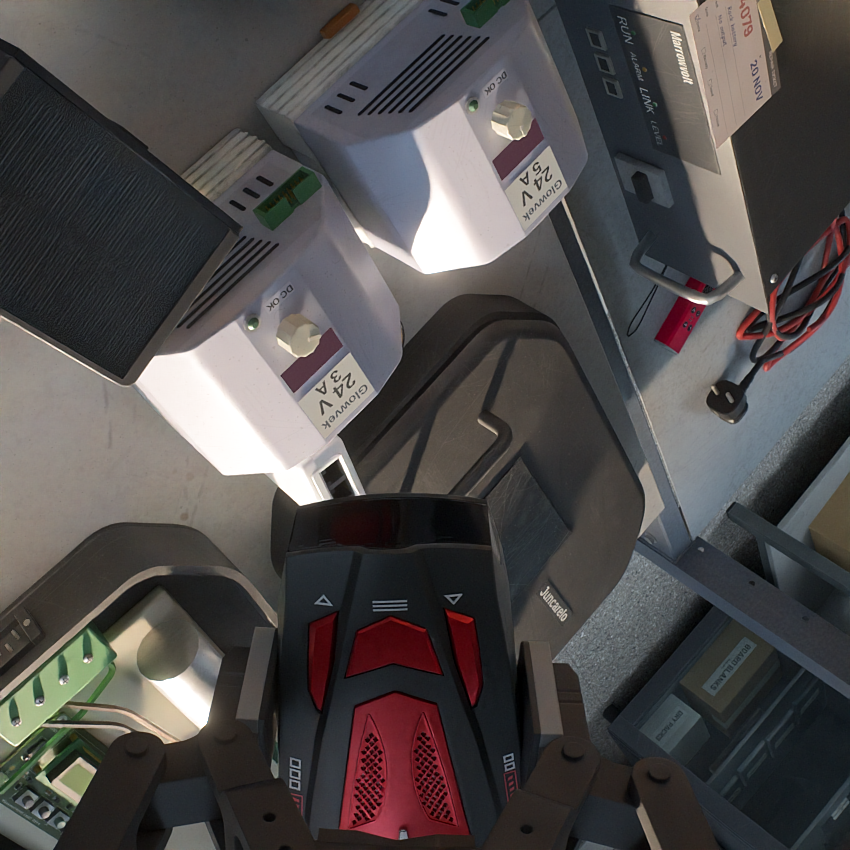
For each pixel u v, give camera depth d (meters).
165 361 0.468
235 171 0.522
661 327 0.991
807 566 2.663
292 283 0.472
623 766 0.235
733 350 1.102
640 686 2.988
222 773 0.219
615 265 0.907
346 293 0.500
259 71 0.540
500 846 0.199
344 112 0.512
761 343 1.097
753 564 3.116
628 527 0.901
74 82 0.479
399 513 0.257
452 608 0.244
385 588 0.241
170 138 0.525
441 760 0.252
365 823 0.257
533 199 0.545
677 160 0.769
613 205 0.869
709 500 1.220
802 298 1.152
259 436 0.508
